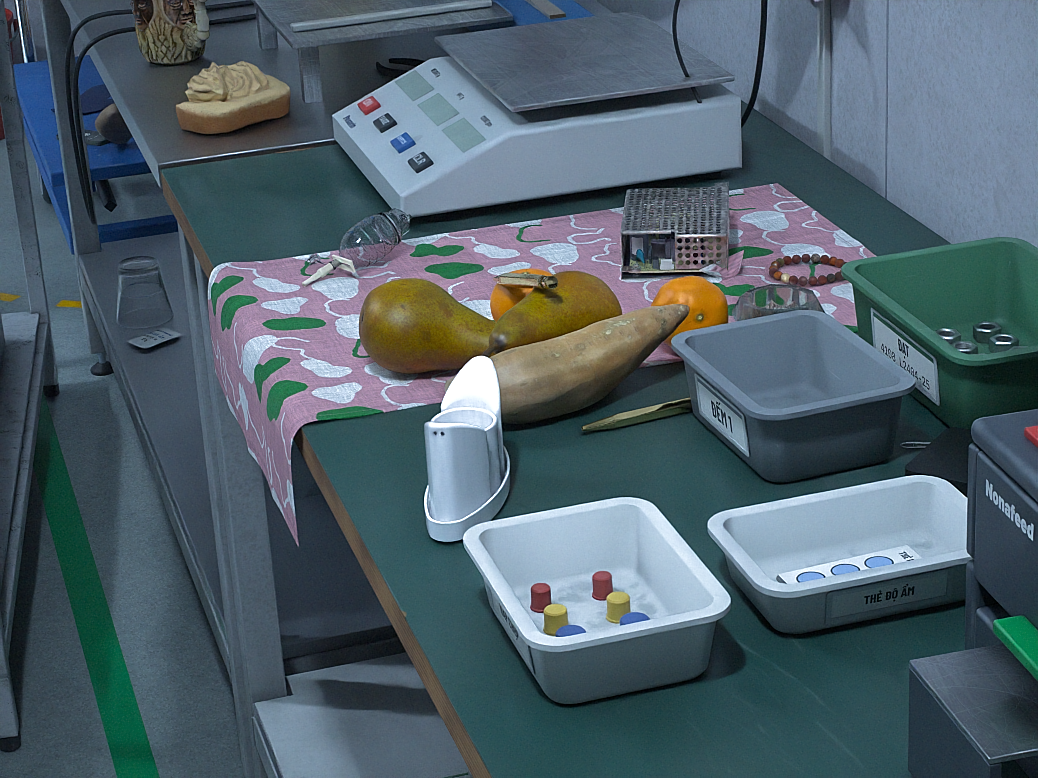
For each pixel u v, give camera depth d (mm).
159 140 2393
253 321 1901
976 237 1966
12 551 3031
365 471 1635
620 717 1318
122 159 4014
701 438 1656
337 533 2836
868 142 2148
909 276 1776
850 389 1655
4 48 3601
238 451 2374
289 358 1823
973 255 1787
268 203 2188
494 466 1557
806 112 2279
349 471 1637
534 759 1283
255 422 1862
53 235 4584
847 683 1339
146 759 2797
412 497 1593
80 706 2921
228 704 2906
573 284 1749
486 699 1344
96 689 2955
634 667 1328
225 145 2364
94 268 3751
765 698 1329
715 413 1633
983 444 1222
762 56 2218
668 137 2138
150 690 2948
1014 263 1789
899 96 2067
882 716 1304
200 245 2101
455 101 2209
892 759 1264
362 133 2247
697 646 1335
